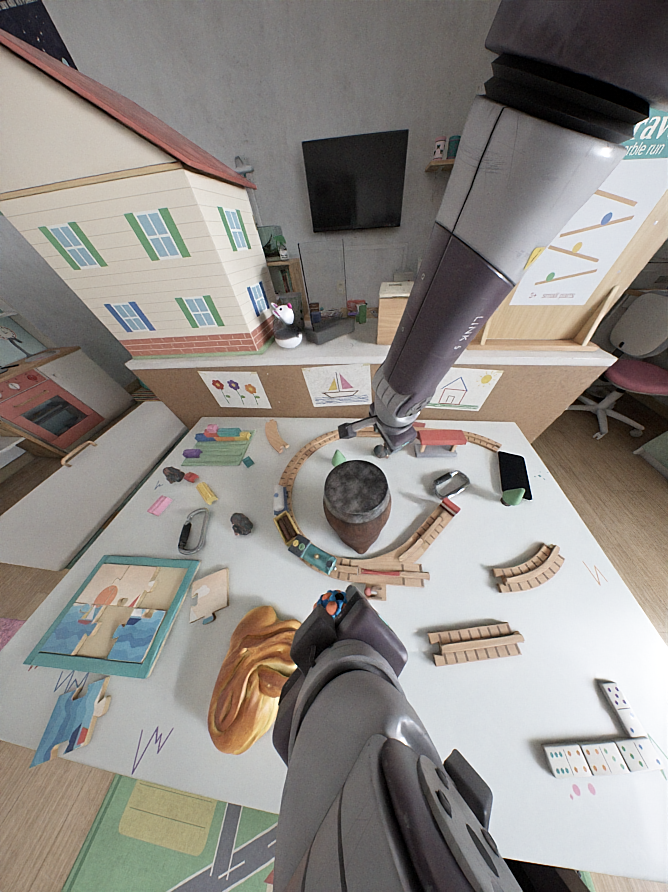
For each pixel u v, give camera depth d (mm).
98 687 280
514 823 201
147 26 968
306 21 939
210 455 590
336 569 372
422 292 127
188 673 293
